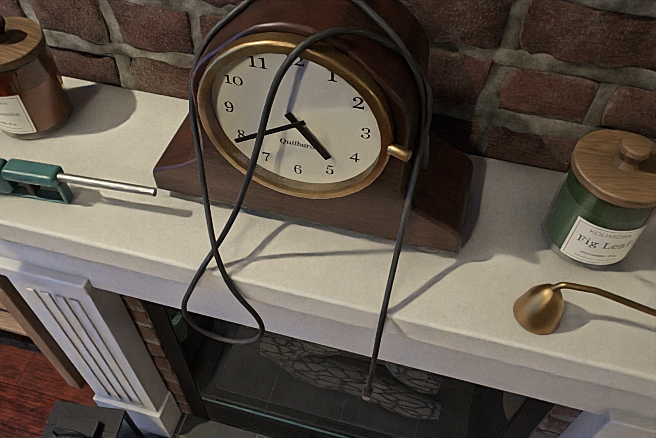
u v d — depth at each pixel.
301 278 0.533
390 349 0.906
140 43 0.646
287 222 0.573
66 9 0.639
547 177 0.614
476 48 0.546
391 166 0.470
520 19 0.514
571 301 0.520
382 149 0.439
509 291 0.526
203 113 0.461
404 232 0.494
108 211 0.579
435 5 0.521
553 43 0.518
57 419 1.354
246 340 0.616
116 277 0.967
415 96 0.447
